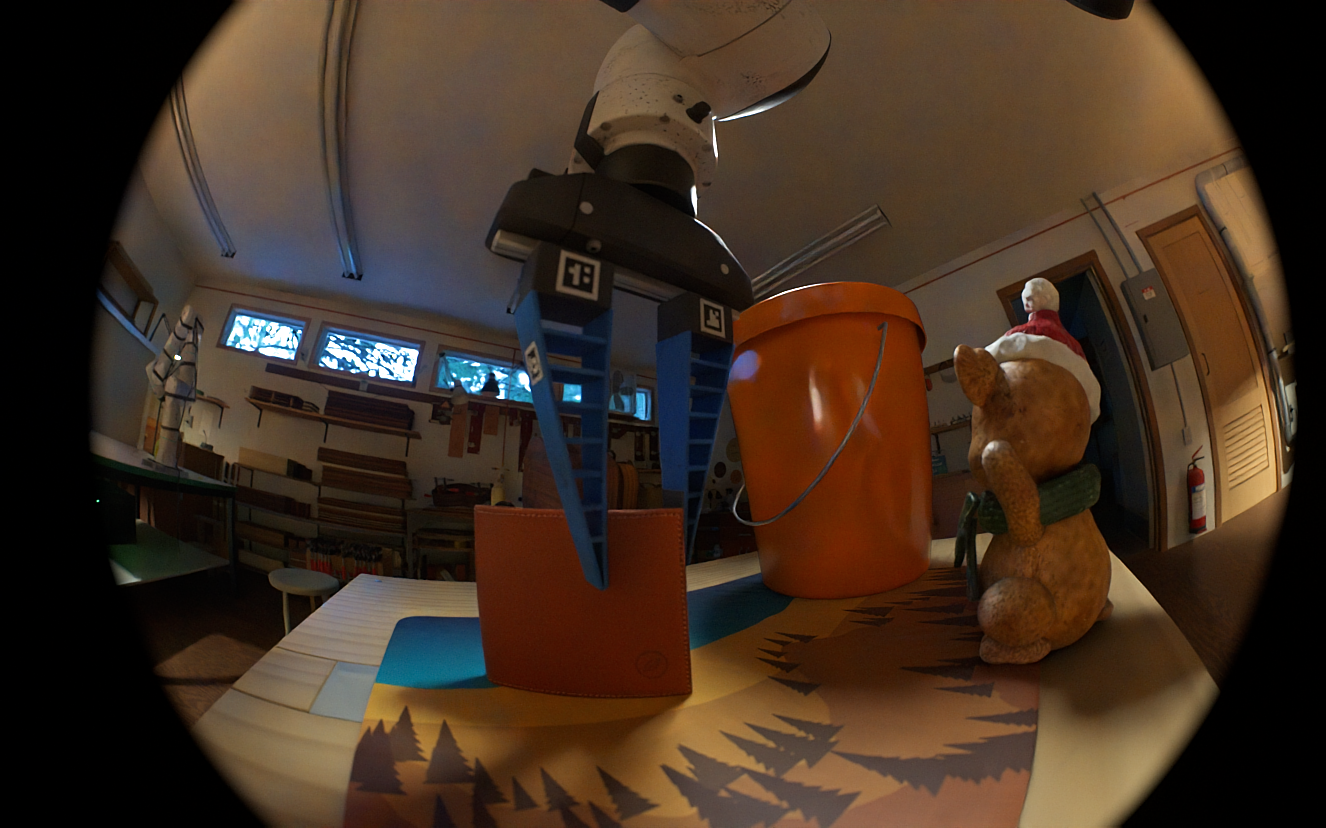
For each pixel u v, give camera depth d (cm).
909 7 54.7
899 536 24.0
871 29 70.6
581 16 70.0
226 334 102.6
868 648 14.4
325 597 67.4
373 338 221.1
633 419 366.2
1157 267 64.1
